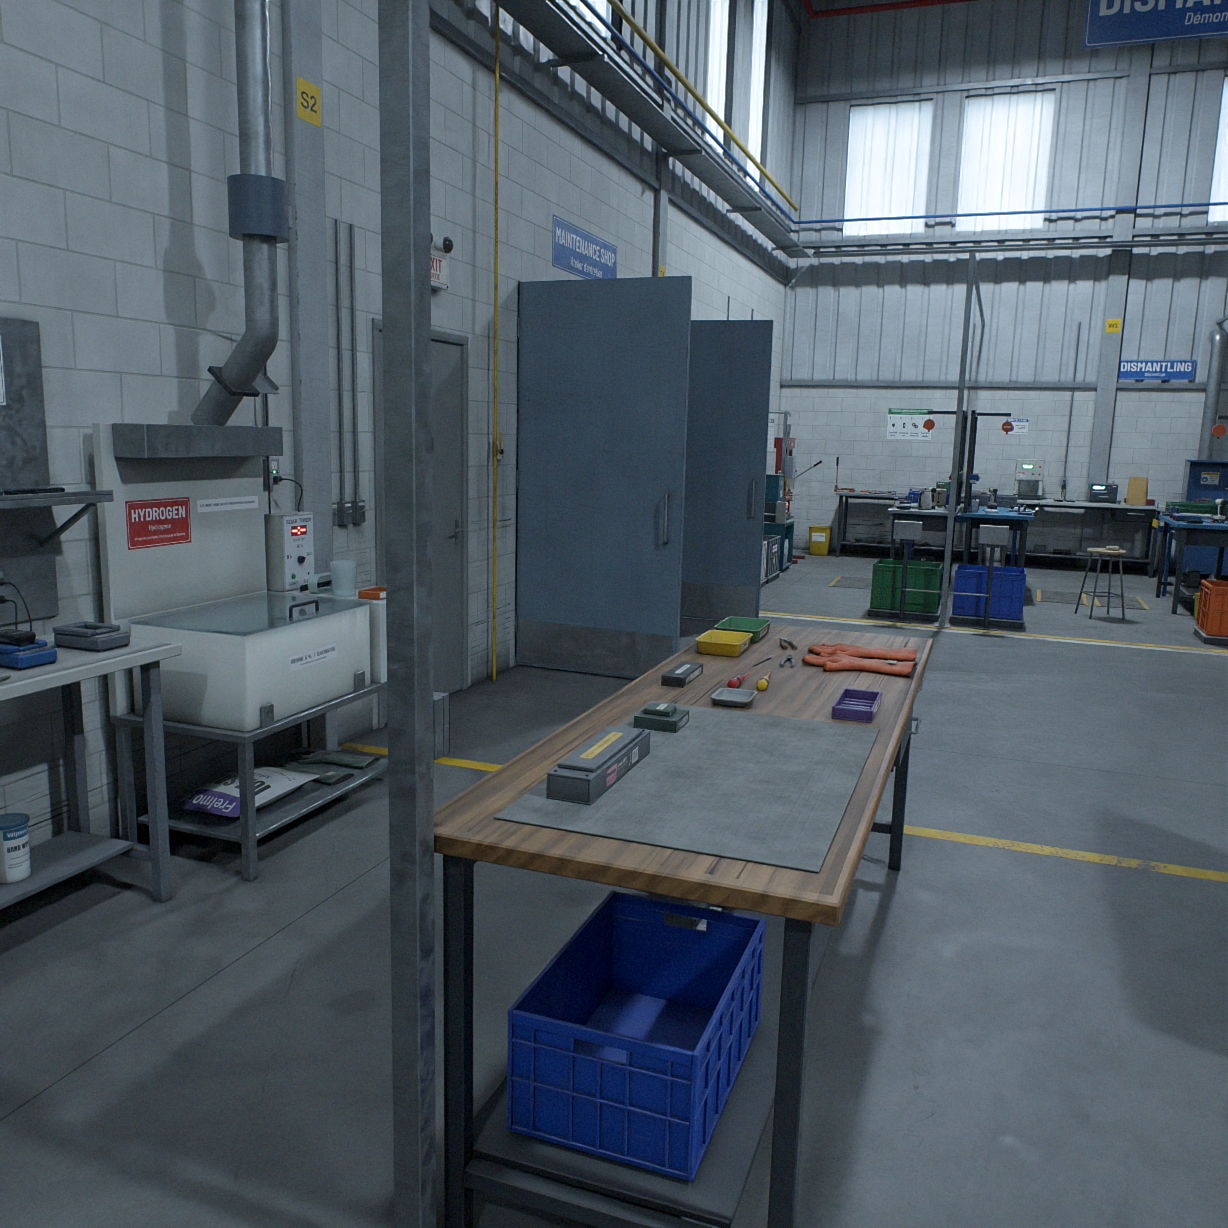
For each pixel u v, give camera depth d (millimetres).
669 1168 2001
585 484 6805
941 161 13687
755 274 12903
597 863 1780
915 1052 2783
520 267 6788
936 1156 2381
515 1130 2110
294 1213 2158
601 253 8080
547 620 7069
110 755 3906
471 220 6133
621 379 6596
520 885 3739
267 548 4525
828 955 3292
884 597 9552
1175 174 12796
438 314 5869
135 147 3780
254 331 3776
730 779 2208
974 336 13875
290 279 4634
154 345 3942
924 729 5892
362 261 5147
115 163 3703
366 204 5139
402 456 1710
